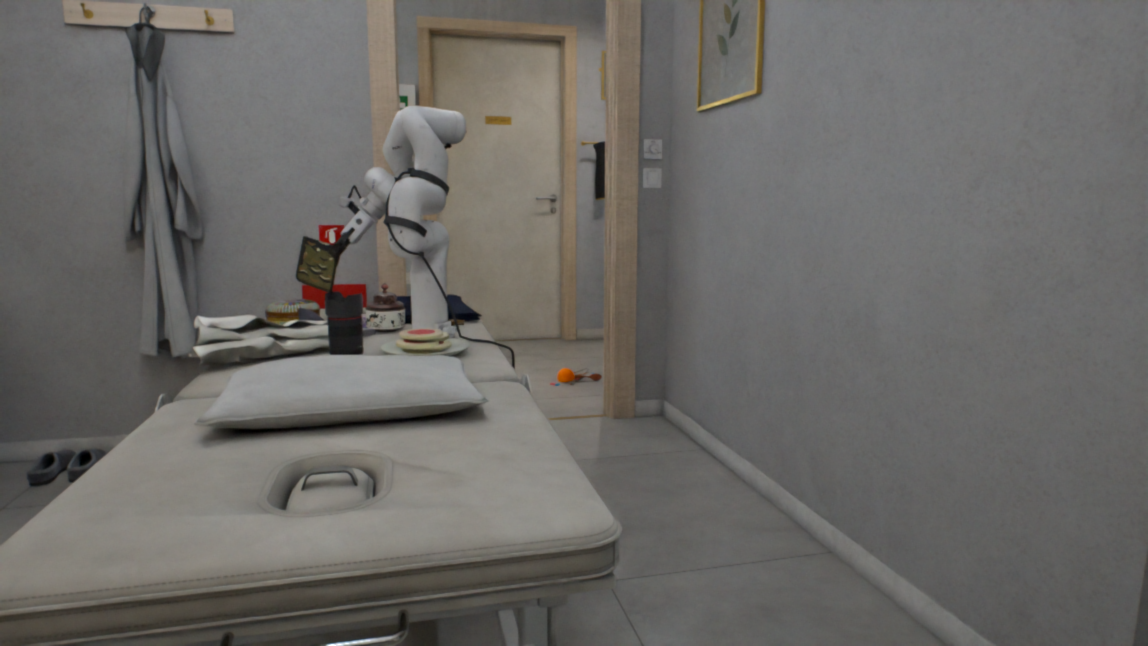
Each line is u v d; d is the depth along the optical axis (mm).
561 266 5174
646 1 3049
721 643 1629
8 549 763
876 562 1857
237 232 2808
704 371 2912
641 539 2134
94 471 987
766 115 2343
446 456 1030
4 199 2599
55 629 698
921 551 1704
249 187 2792
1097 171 1236
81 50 2582
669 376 3303
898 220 1740
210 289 2818
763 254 2399
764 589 1858
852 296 1931
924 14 1626
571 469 1003
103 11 2563
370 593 770
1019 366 1411
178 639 741
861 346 1901
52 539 778
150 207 2567
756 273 2452
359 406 1143
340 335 1614
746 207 2504
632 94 3086
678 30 3040
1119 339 1209
